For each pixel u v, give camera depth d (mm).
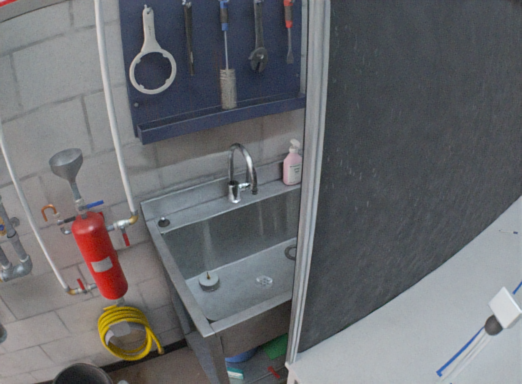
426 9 485
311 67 427
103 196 1042
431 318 953
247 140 1237
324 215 612
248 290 1227
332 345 908
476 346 315
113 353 1292
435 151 714
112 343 1389
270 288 1234
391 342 896
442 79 603
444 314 959
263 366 1396
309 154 494
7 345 1056
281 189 1330
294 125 1314
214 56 995
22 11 610
